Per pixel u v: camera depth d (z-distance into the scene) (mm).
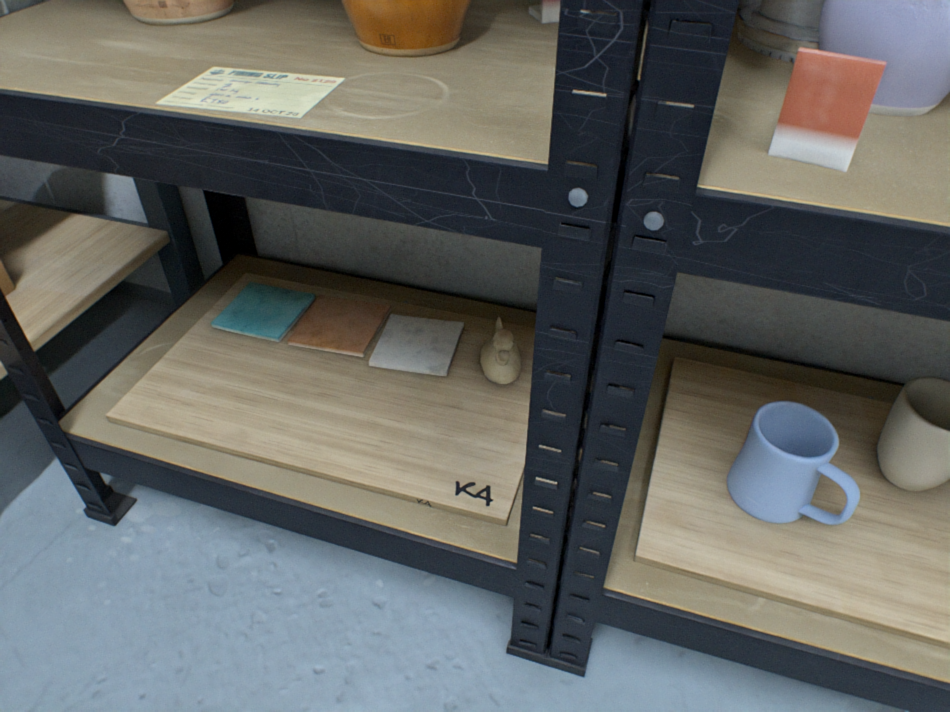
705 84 326
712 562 635
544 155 395
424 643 752
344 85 479
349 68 506
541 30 581
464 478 709
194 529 861
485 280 966
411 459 728
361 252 1005
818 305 830
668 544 650
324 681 719
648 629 637
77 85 481
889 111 443
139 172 478
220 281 994
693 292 874
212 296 966
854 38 423
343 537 705
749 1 658
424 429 760
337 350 853
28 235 998
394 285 988
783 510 655
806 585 617
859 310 818
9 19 611
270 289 944
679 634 626
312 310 909
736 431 760
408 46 516
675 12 311
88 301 891
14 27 591
